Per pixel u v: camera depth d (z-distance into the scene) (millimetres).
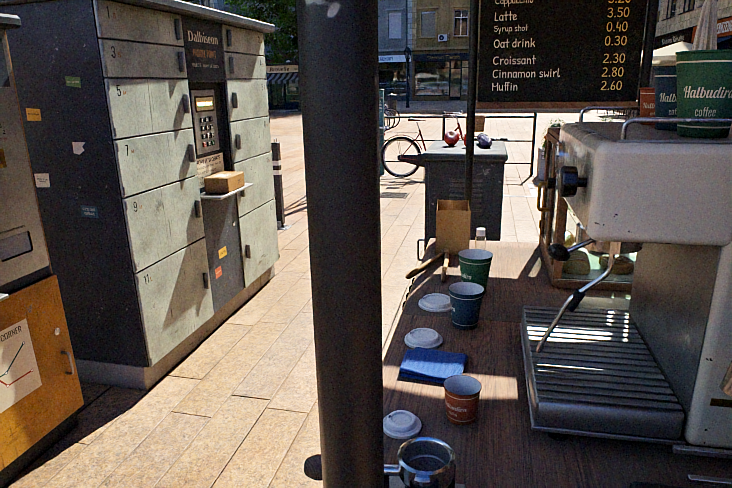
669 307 837
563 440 805
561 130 980
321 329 215
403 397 930
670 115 768
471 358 1057
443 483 628
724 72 630
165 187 2594
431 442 680
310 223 207
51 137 2289
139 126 2374
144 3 2271
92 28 2095
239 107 3328
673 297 821
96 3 2064
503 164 2185
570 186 705
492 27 1655
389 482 718
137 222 2396
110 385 2642
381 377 232
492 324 1204
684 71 662
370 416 227
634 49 1583
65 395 2206
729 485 549
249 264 3582
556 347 934
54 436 2197
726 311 675
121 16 2214
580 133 810
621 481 717
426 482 614
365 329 213
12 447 1948
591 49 1610
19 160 1948
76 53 2143
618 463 752
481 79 1708
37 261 2053
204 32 2882
